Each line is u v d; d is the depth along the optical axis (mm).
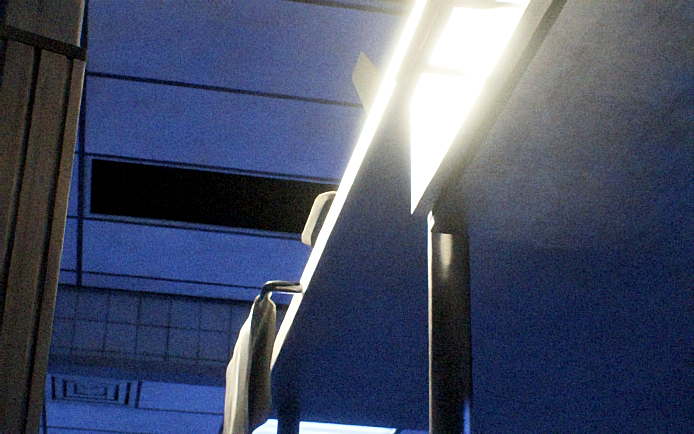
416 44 1056
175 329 6431
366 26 4325
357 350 1956
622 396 2128
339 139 5025
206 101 4788
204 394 8422
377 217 1539
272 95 4734
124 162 5255
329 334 1897
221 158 5184
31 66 1348
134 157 5190
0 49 1337
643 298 1748
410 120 1331
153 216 5705
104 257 6094
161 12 4278
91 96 4773
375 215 1534
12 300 1238
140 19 4317
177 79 4654
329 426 9048
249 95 4743
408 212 1525
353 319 1841
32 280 1255
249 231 5800
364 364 2012
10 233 1267
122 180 5399
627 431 2305
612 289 1722
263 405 1893
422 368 2024
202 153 5150
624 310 1788
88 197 5526
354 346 1941
